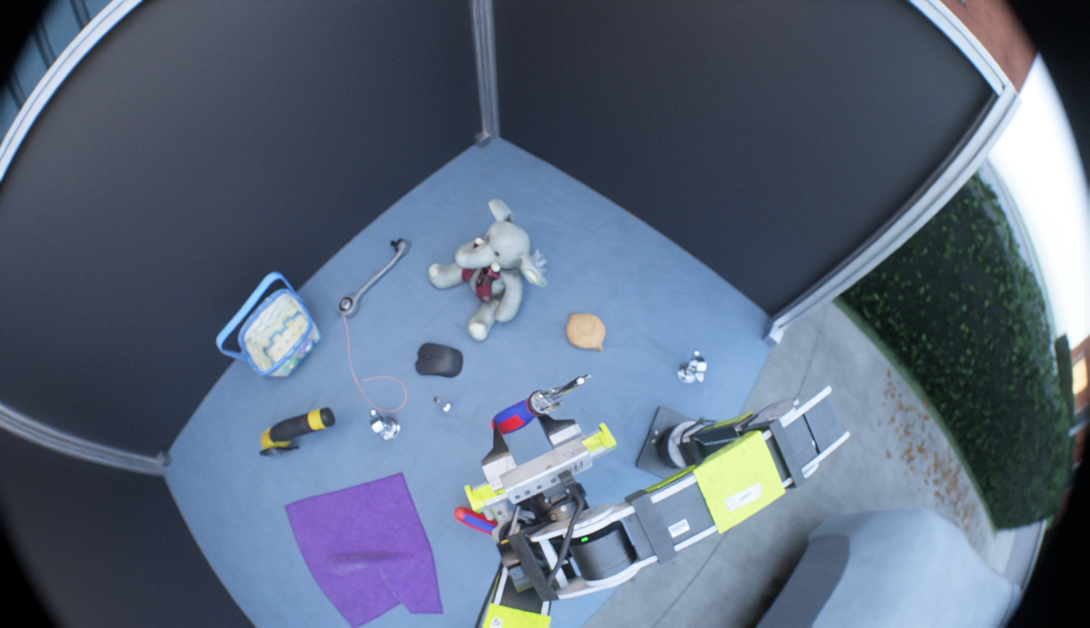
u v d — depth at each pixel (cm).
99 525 23.4
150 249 40.5
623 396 74.1
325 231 80.4
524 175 99.7
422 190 97.3
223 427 67.3
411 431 70.4
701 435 48.2
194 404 67.1
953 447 128.4
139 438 50.7
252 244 63.4
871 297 155.8
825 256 57.8
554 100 80.7
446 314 81.5
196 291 55.4
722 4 37.3
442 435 70.3
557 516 34.3
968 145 17.3
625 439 70.3
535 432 70.9
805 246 60.6
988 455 90.7
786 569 117.7
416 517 62.7
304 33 42.4
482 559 59.7
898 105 26.7
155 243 41.1
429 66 71.2
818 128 41.9
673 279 86.1
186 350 58.9
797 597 83.0
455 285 84.6
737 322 81.5
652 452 67.6
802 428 26.6
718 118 55.9
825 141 42.5
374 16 50.6
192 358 61.5
